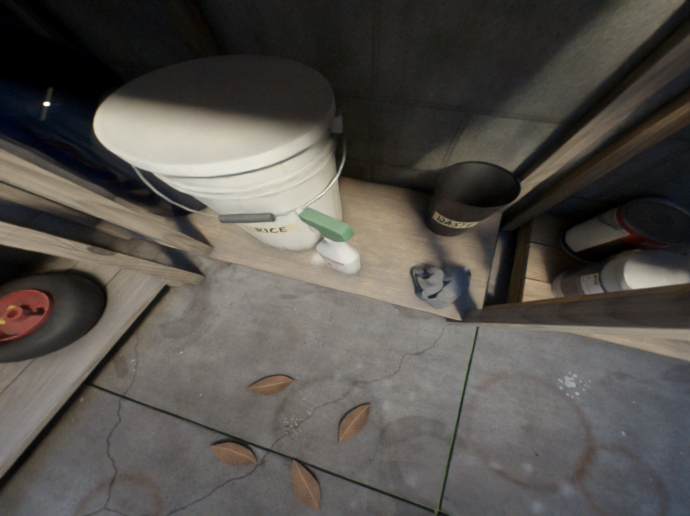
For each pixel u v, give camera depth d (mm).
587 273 461
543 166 449
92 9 415
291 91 293
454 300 523
